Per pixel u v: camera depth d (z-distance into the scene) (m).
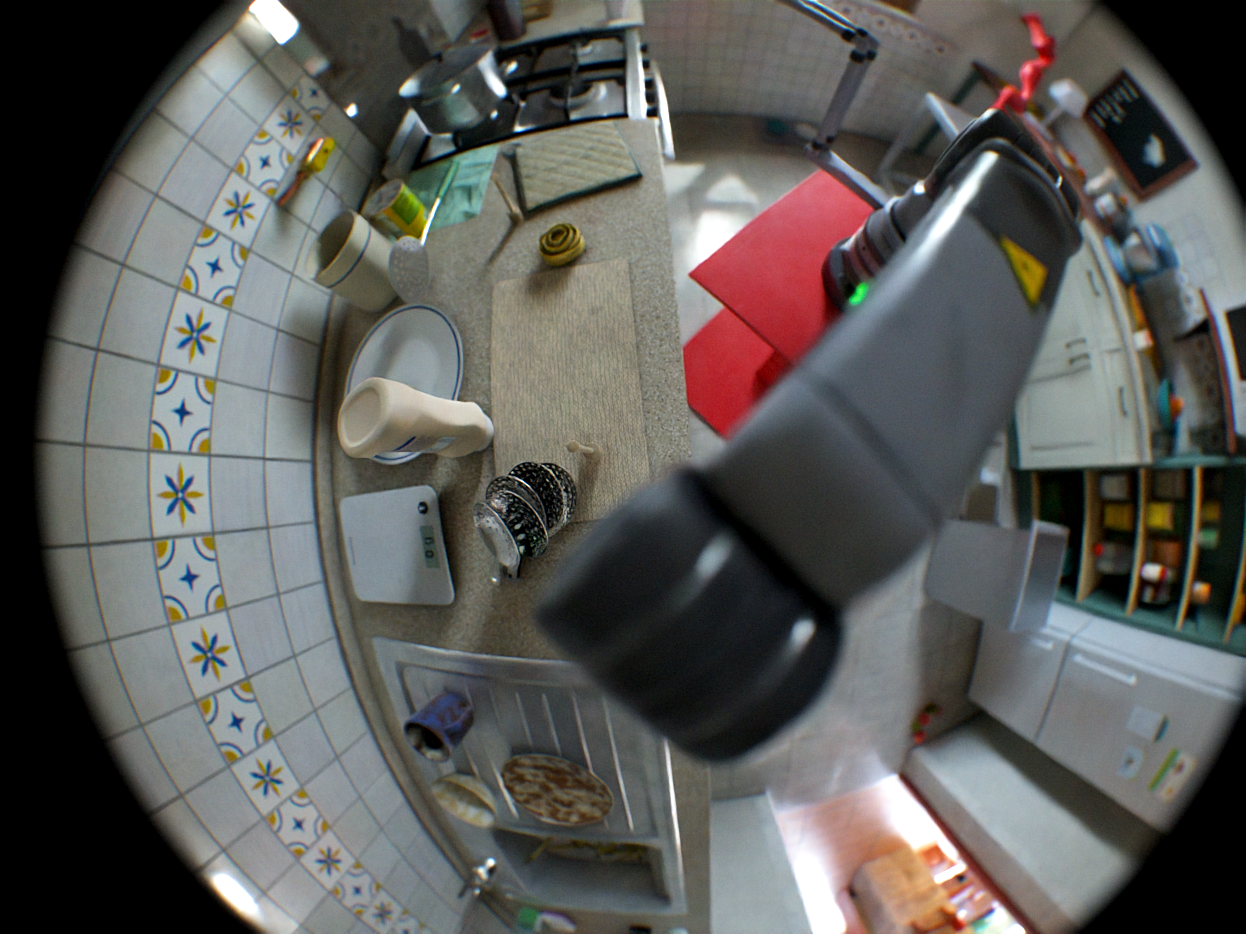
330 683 0.328
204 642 0.130
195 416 0.168
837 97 0.306
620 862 0.538
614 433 0.432
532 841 0.507
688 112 1.427
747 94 1.271
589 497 0.428
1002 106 0.473
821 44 0.843
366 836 0.214
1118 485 0.707
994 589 0.877
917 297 0.059
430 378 0.433
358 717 0.356
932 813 0.837
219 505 0.205
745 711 0.054
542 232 0.452
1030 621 0.734
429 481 0.432
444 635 0.420
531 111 0.487
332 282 0.324
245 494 0.253
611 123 0.455
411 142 0.446
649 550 0.060
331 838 0.148
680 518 0.064
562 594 0.059
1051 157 0.523
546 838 0.548
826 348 0.064
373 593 0.405
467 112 0.408
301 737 0.221
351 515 0.411
